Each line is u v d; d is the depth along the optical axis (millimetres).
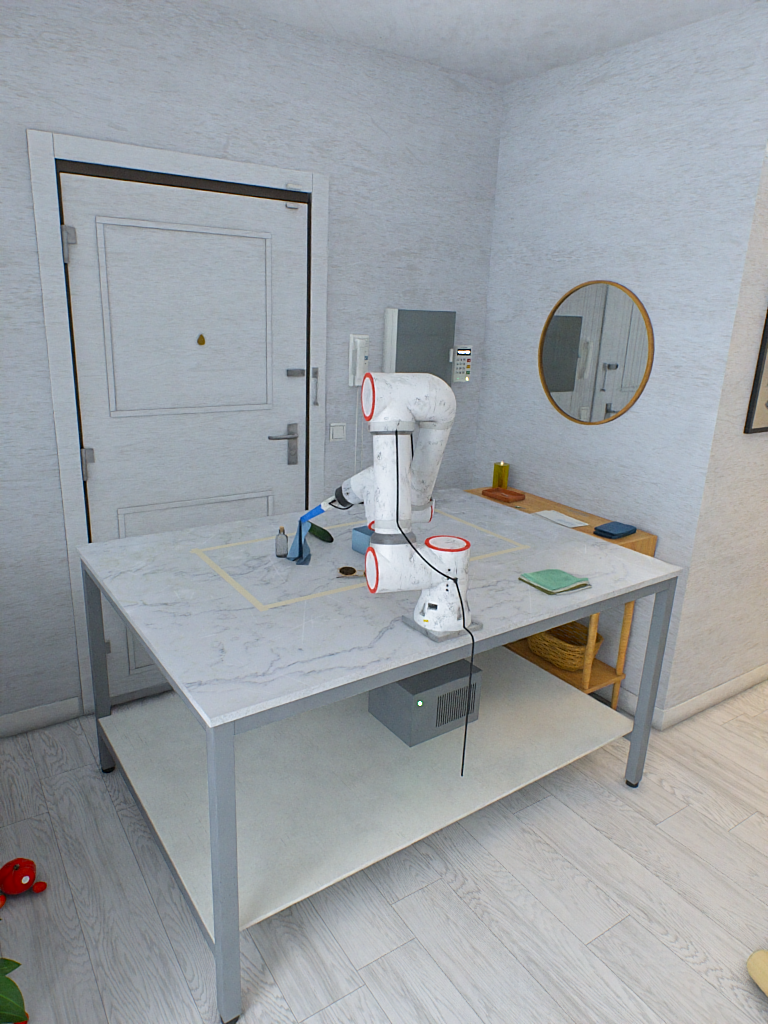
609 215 2782
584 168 2852
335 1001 1714
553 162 2980
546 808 2413
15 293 2308
